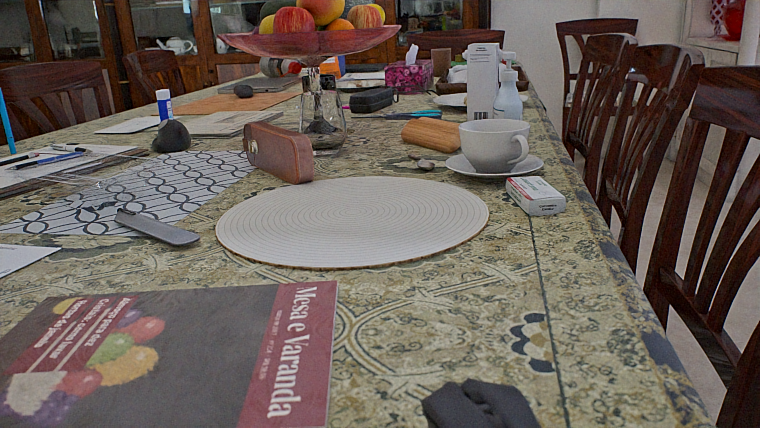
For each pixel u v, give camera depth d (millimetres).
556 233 641
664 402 358
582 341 434
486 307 494
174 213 781
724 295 755
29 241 707
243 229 698
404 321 479
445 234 650
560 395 378
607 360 407
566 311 479
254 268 596
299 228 692
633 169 1255
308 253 617
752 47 2753
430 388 392
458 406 322
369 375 410
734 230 773
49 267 626
